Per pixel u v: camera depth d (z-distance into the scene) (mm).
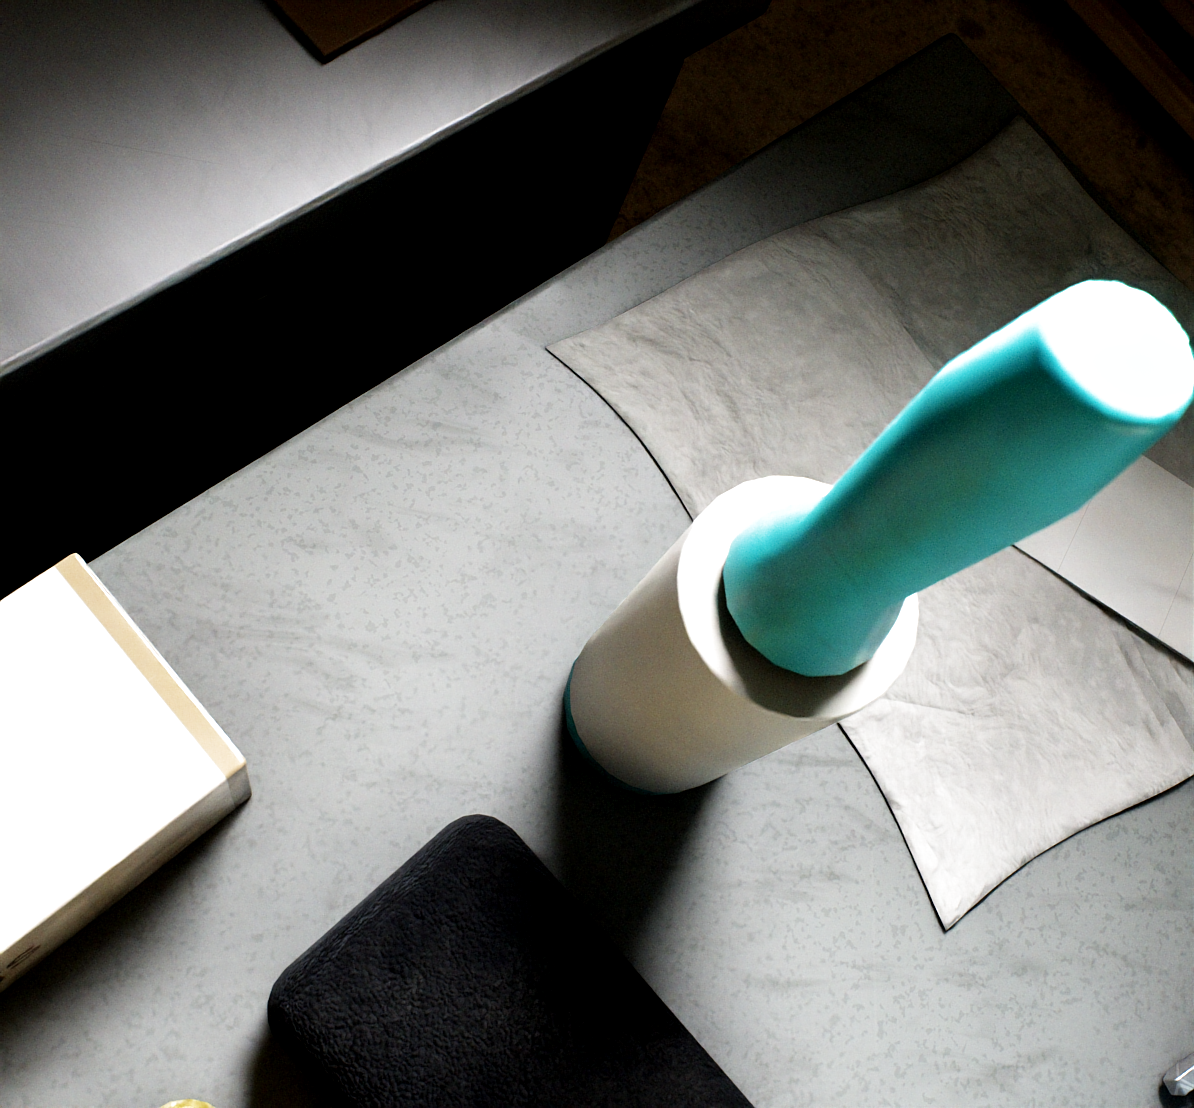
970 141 473
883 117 466
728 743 283
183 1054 315
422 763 352
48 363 351
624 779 348
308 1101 318
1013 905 379
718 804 368
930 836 379
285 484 368
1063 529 422
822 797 376
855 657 248
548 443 392
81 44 376
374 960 299
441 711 357
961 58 485
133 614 346
